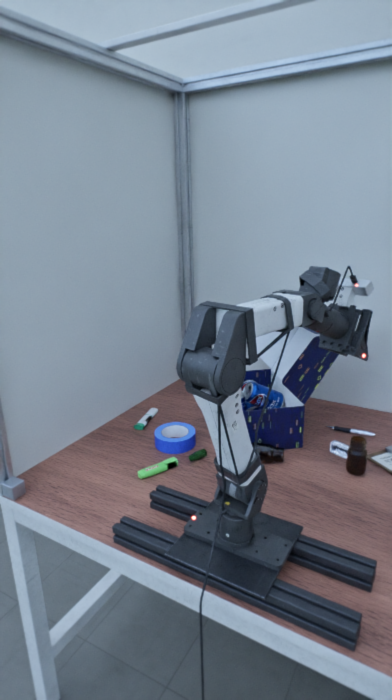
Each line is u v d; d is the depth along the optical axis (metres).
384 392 1.443
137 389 1.551
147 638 1.538
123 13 1.632
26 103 1.033
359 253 1.367
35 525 1.054
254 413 1.201
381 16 1.262
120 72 1.254
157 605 1.665
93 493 1.080
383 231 1.316
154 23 1.586
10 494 1.058
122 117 1.306
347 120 1.285
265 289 1.557
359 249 1.363
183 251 1.649
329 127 1.314
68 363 1.257
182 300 1.700
